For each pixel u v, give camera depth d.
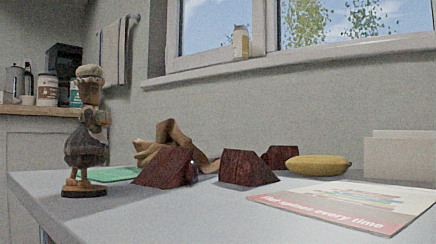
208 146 1.243
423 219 0.279
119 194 0.419
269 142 1.038
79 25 2.223
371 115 0.795
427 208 0.313
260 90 1.068
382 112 0.773
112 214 0.316
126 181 0.530
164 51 1.654
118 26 1.669
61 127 1.594
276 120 1.020
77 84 0.399
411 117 0.714
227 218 0.320
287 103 0.991
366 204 0.356
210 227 0.287
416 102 0.704
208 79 1.250
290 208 0.350
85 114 0.394
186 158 0.524
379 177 0.583
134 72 1.657
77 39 2.214
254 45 1.213
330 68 0.886
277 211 0.349
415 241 0.221
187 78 1.298
